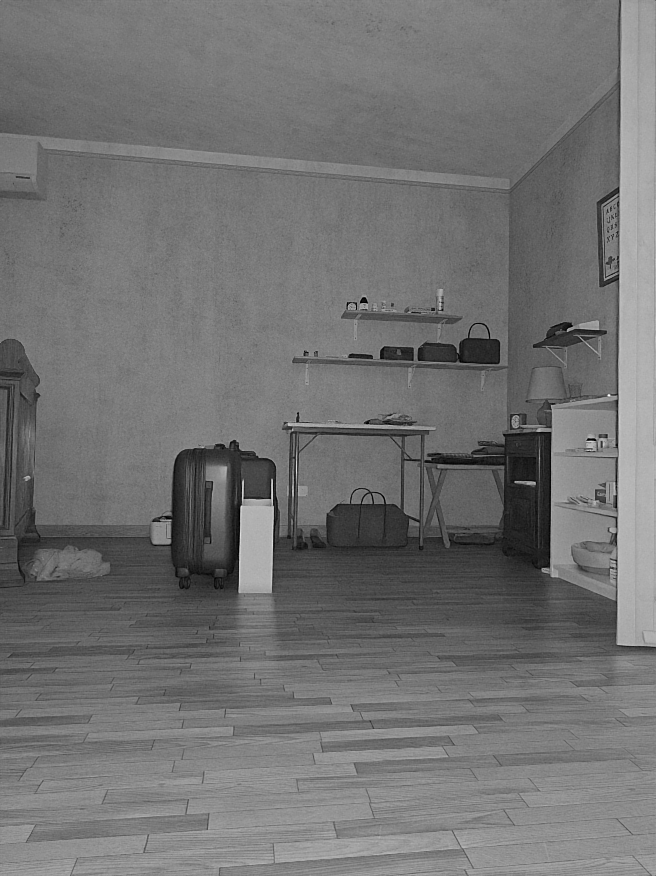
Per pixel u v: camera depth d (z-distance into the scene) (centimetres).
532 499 292.8
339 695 133.1
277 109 329.2
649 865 79.6
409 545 352.4
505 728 118.6
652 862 80.2
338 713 123.9
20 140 342.8
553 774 101.8
